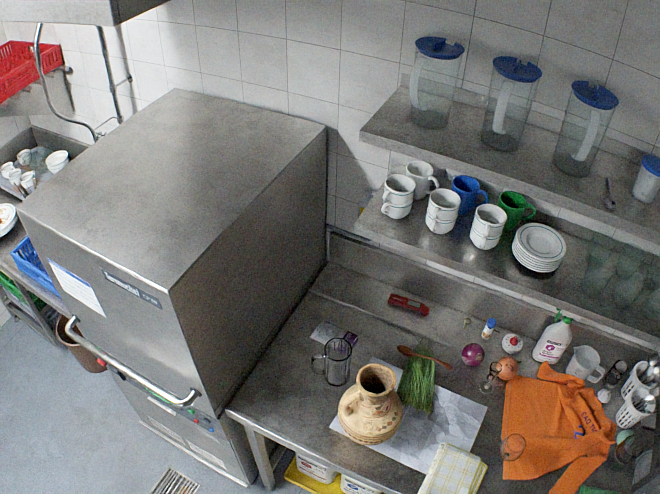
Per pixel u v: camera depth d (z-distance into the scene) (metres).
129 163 1.323
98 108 2.007
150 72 1.712
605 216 0.962
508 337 1.646
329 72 1.386
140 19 1.558
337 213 1.754
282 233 1.451
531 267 1.220
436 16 1.130
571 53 1.026
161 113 1.524
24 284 1.781
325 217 1.796
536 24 1.024
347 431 1.297
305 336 1.664
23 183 2.127
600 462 1.318
